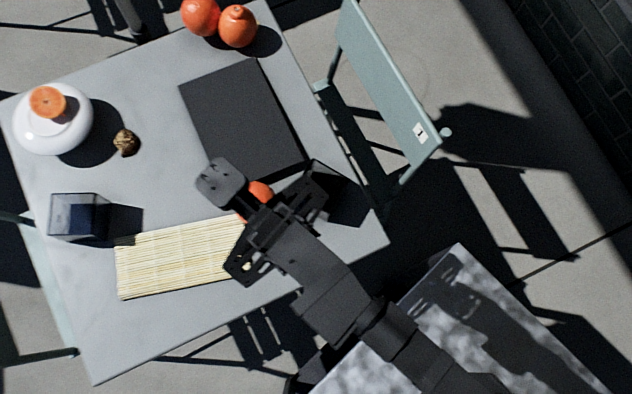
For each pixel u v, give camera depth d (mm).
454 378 459
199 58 1050
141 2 1922
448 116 1833
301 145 1007
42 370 1581
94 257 941
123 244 937
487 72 1882
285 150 980
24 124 933
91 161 988
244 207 566
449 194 1758
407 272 1292
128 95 1025
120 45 1873
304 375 1454
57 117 938
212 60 1049
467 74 1878
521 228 1734
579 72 1748
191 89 1021
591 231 1738
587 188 1777
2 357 912
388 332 465
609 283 1693
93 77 1033
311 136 1012
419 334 469
